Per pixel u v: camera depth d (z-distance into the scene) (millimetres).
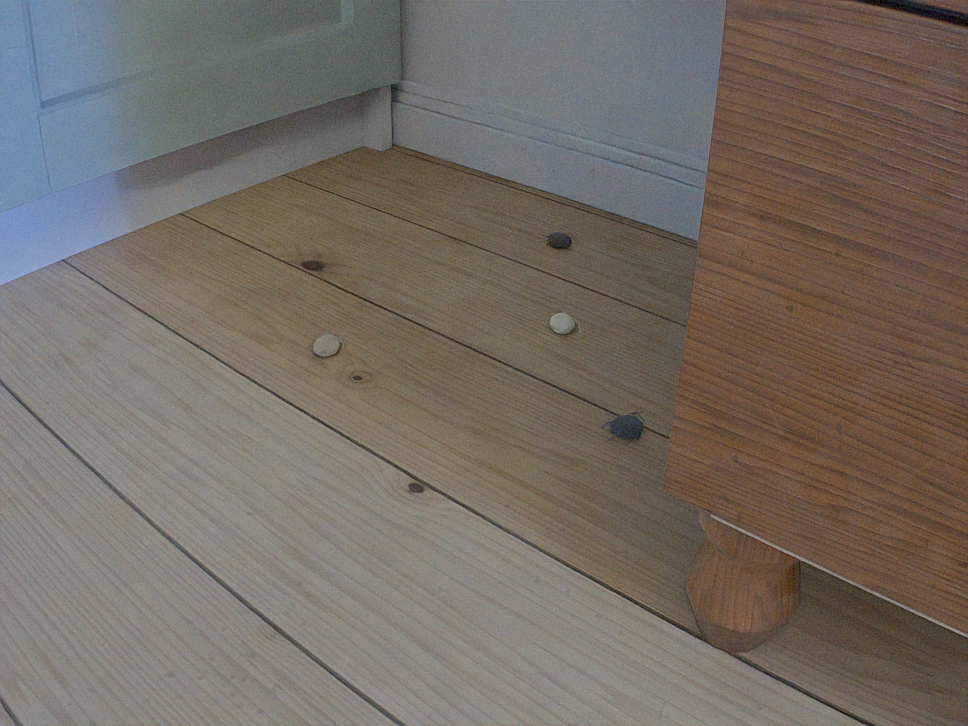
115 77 731
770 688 417
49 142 696
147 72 753
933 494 295
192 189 889
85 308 719
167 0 736
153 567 475
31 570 465
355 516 520
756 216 300
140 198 843
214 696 405
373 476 551
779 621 414
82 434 574
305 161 996
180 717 392
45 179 704
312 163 1006
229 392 622
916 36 241
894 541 312
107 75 724
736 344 325
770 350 317
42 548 480
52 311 713
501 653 437
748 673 426
